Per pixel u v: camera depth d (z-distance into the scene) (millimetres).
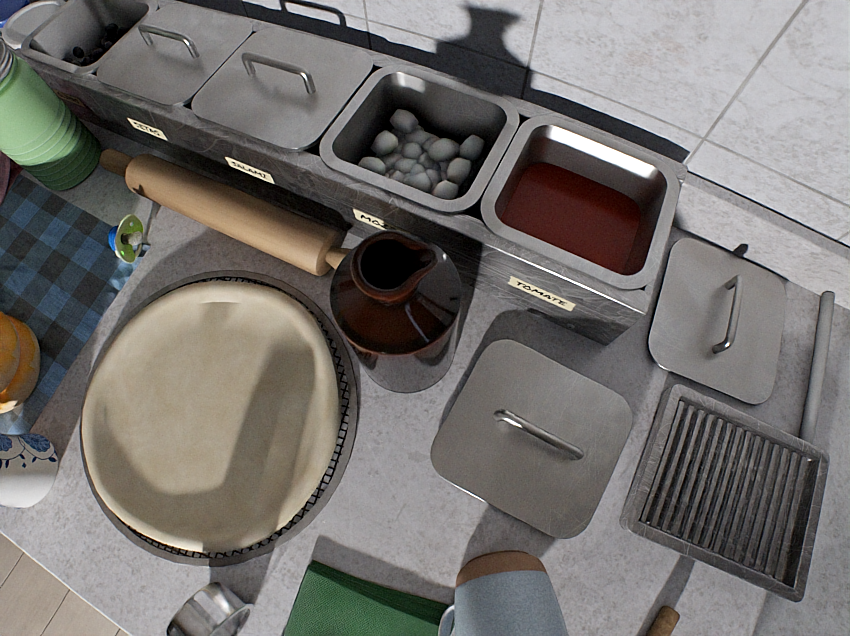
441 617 401
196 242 558
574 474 446
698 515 427
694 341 494
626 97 454
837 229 449
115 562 421
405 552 429
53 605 1129
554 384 480
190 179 529
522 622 319
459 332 511
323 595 407
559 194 504
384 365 373
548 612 331
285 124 476
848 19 289
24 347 474
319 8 532
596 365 495
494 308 521
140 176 536
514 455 455
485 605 336
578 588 412
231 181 585
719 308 508
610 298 407
